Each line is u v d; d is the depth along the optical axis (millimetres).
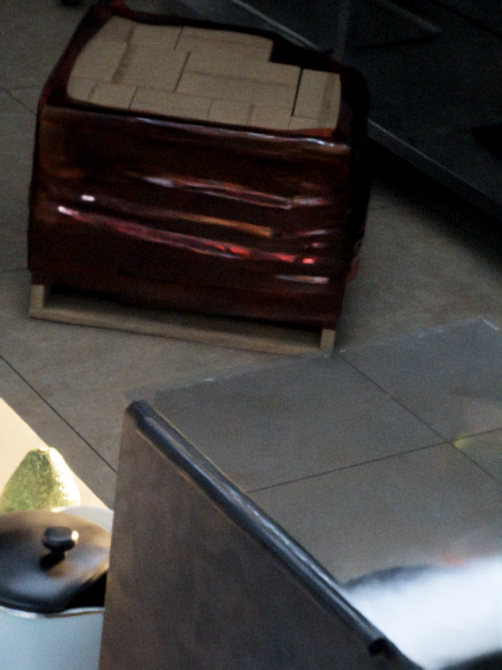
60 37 5346
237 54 4062
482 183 4274
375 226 4499
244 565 948
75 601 1459
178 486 988
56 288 4052
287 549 909
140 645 1054
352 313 4104
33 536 1375
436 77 4823
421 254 4396
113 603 1072
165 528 1007
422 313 4141
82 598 1454
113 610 1073
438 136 4485
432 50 4993
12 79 5038
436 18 5218
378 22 5124
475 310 4182
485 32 5163
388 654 863
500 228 4568
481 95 4749
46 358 3792
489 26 5210
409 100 4664
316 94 3913
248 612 952
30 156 4625
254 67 3999
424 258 4379
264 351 3912
